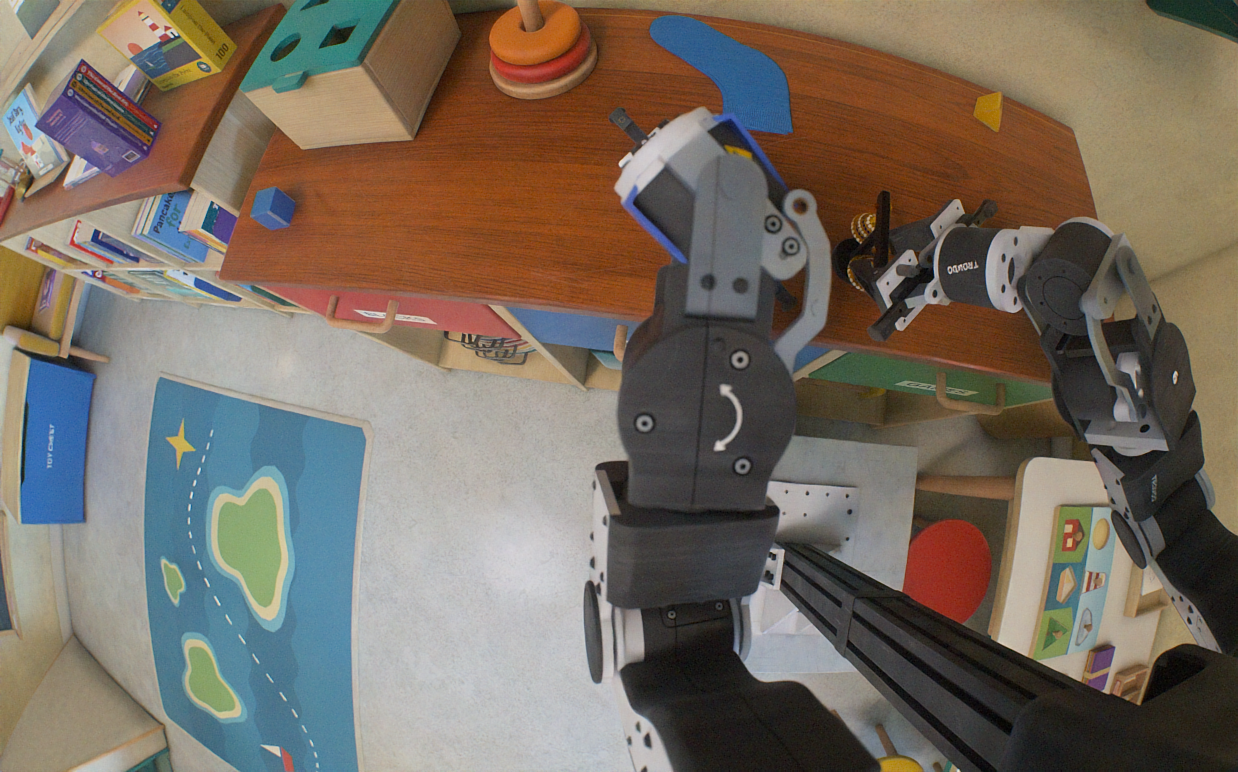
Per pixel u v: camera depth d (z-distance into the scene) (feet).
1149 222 2.010
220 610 3.666
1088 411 0.755
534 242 1.487
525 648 3.706
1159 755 0.181
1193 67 0.837
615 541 0.612
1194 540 0.584
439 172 1.539
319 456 3.962
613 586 0.643
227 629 3.632
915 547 2.883
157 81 1.252
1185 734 0.179
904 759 2.608
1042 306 0.755
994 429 3.786
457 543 3.856
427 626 3.728
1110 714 0.292
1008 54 1.424
